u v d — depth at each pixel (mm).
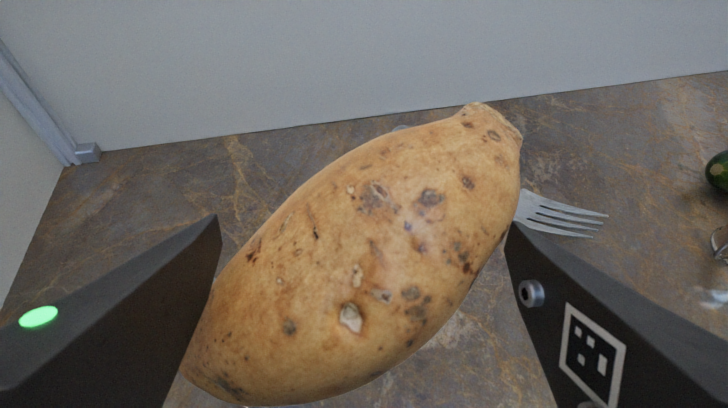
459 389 294
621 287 73
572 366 77
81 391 59
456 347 315
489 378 299
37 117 413
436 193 86
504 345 316
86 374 60
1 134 373
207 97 450
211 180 443
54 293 351
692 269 360
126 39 387
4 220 361
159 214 411
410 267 83
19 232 376
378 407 287
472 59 481
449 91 511
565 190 426
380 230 84
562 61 510
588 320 72
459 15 435
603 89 552
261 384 87
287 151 474
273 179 443
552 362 84
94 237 392
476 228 88
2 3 345
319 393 88
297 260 85
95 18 368
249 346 84
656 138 481
